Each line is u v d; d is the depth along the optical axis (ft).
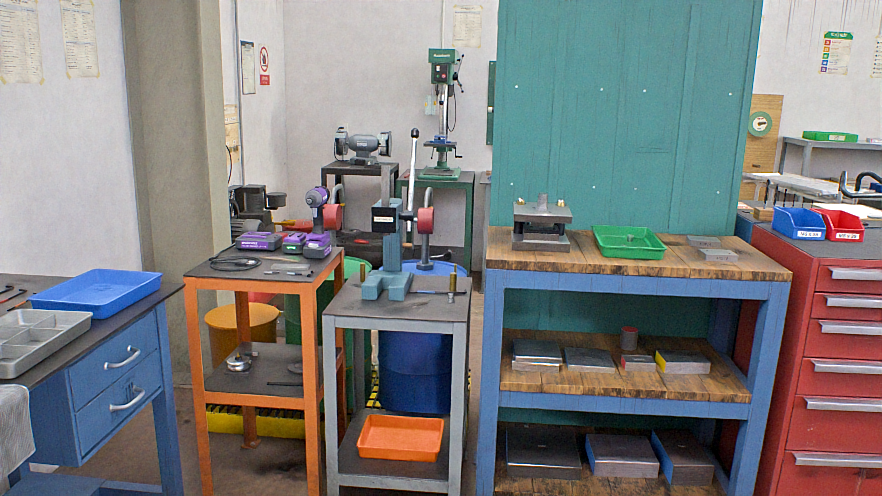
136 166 9.360
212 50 9.152
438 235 16.654
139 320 5.802
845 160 15.353
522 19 7.182
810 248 6.313
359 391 8.383
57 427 4.889
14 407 3.966
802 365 6.262
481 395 6.618
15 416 3.983
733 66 7.118
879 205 15.546
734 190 7.444
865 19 14.527
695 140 7.353
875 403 6.214
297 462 8.199
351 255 16.981
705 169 7.425
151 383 6.048
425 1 15.251
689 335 7.939
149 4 9.027
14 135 6.902
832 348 6.194
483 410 6.659
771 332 6.204
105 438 5.328
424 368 8.407
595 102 7.341
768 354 6.262
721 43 7.069
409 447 7.536
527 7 7.145
